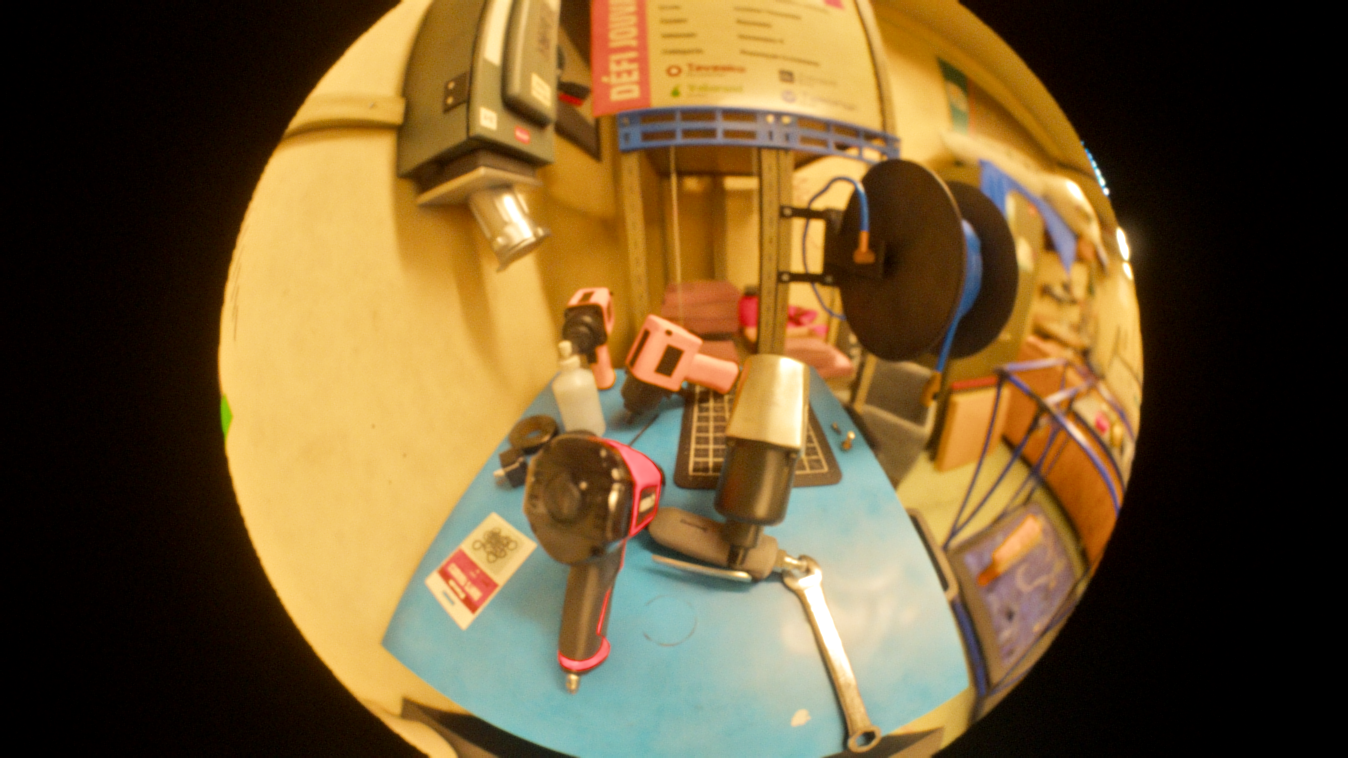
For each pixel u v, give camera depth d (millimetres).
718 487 219
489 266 413
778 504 192
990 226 234
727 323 875
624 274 1517
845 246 439
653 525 248
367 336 187
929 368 1393
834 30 265
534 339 585
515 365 507
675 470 350
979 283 275
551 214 637
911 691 76
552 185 621
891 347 381
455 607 166
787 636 163
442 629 139
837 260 476
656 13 278
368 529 150
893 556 205
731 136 664
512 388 492
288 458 73
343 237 133
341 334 151
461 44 110
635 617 190
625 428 436
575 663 119
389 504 190
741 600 201
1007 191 665
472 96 155
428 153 177
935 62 626
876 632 143
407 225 223
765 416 214
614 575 169
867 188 369
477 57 128
